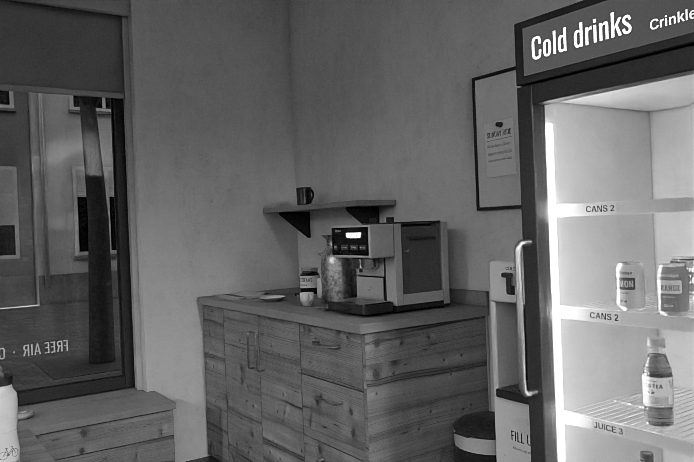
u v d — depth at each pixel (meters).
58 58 3.283
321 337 2.606
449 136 2.855
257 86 3.796
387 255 2.560
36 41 3.229
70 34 3.316
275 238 3.842
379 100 3.242
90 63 3.366
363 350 2.380
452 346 2.600
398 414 2.449
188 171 3.562
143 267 3.421
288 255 3.887
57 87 3.278
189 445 3.539
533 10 2.470
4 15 3.154
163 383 3.468
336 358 2.525
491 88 2.632
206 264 3.609
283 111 3.885
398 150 3.137
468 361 2.646
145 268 3.427
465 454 2.378
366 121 3.334
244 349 3.169
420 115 3.002
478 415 2.470
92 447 2.992
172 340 3.498
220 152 3.665
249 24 3.775
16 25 3.182
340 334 2.497
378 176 3.270
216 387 3.454
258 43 3.804
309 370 2.689
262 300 3.251
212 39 3.651
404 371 2.468
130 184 3.448
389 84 3.175
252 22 3.786
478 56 2.702
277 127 3.862
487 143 2.657
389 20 3.158
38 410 3.136
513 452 2.131
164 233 3.485
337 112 3.540
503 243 2.628
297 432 2.785
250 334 3.111
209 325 3.500
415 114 3.030
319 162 3.702
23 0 3.162
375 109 3.270
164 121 3.495
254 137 3.780
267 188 3.819
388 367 2.428
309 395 2.696
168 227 3.497
